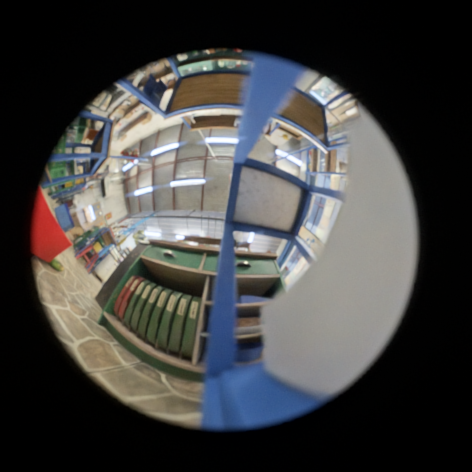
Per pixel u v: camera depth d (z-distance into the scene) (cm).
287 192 32.1
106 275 76.4
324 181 234.3
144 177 206.0
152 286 35.7
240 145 11.3
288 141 119.4
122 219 259.9
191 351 13.7
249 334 21.8
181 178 232.0
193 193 265.7
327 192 15.5
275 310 6.5
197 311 30.7
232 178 28.9
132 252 66.8
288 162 172.7
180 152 173.9
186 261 52.0
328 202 199.2
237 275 48.0
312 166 59.0
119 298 18.3
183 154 181.2
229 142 155.1
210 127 40.5
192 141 153.4
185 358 11.0
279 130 32.5
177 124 92.4
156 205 282.9
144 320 17.6
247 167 28.4
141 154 136.6
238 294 60.8
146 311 21.8
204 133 136.6
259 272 50.5
